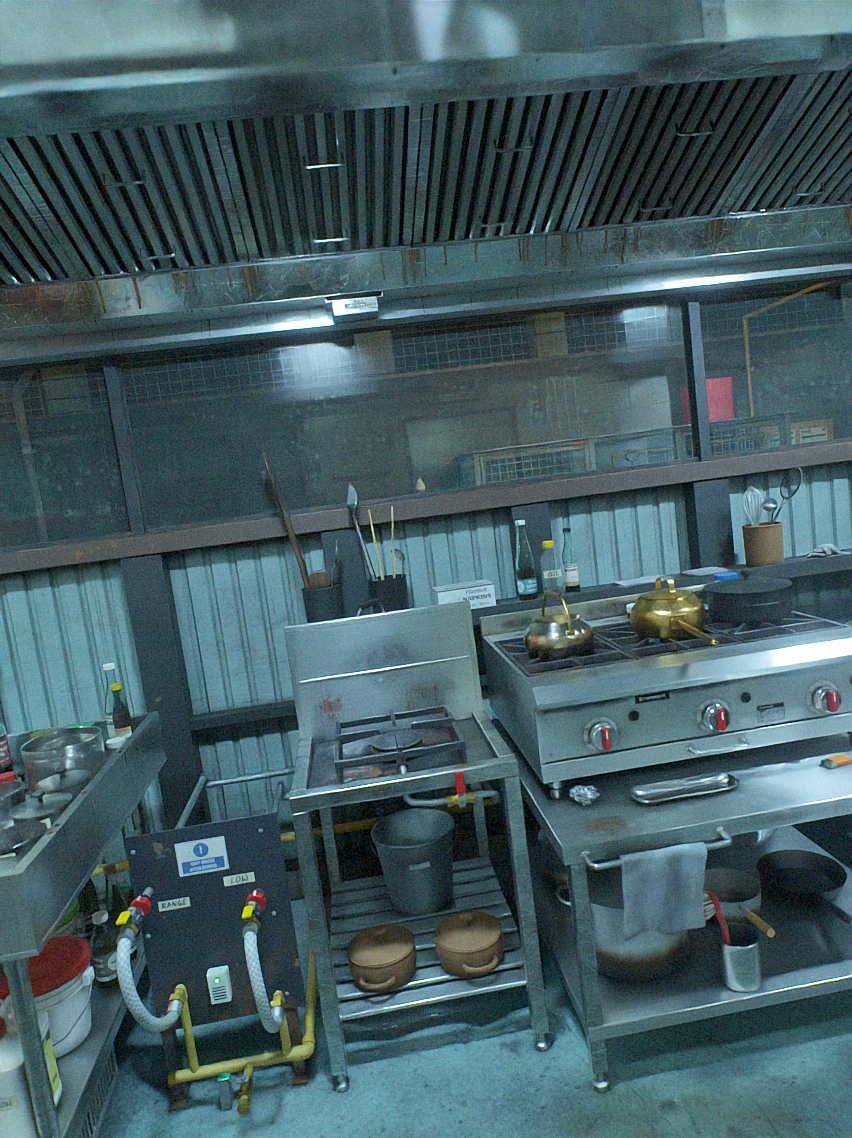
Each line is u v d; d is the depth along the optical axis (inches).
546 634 80.76
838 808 68.04
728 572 99.36
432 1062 76.02
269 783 111.84
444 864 90.46
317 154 75.21
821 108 79.79
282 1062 73.92
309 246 88.88
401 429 200.26
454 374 200.35
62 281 87.47
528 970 74.42
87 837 67.50
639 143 82.69
